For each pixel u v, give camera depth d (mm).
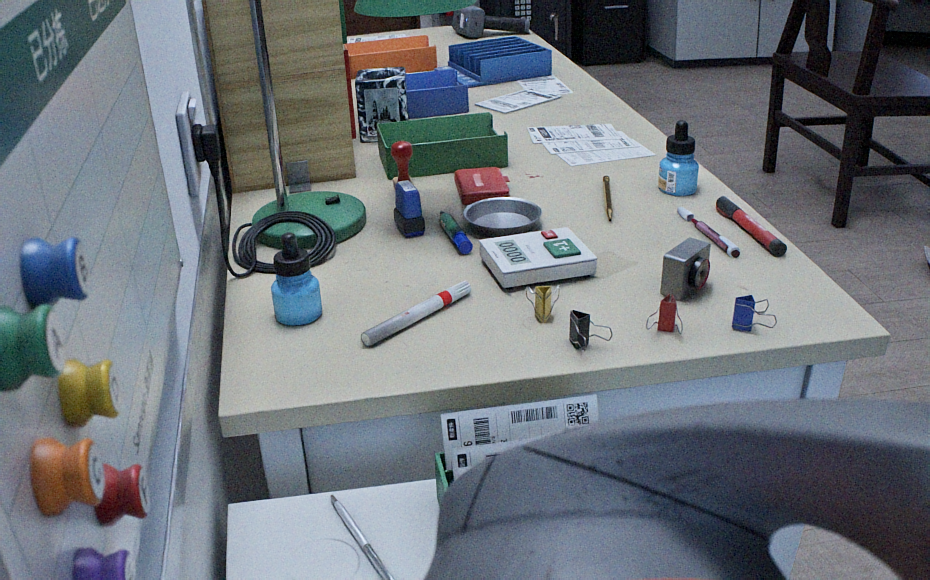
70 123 380
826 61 2533
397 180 1177
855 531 197
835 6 3995
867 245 2529
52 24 362
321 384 835
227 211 1183
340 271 1022
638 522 227
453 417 746
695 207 1068
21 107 311
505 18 1883
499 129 1372
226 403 828
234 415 813
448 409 821
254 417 815
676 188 1095
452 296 924
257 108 1197
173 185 758
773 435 201
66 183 365
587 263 933
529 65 1580
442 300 917
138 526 427
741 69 4167
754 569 225
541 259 940
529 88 1530
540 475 242
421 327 899
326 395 820
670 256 872
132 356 460
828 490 195
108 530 370
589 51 4318
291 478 882
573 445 239
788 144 3267
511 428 747
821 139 2648
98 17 457
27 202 310
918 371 1983
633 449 229
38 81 336
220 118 1203
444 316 912
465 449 706
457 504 264
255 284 1020
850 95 2406
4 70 295
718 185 1118
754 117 3552
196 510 697
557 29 4112
